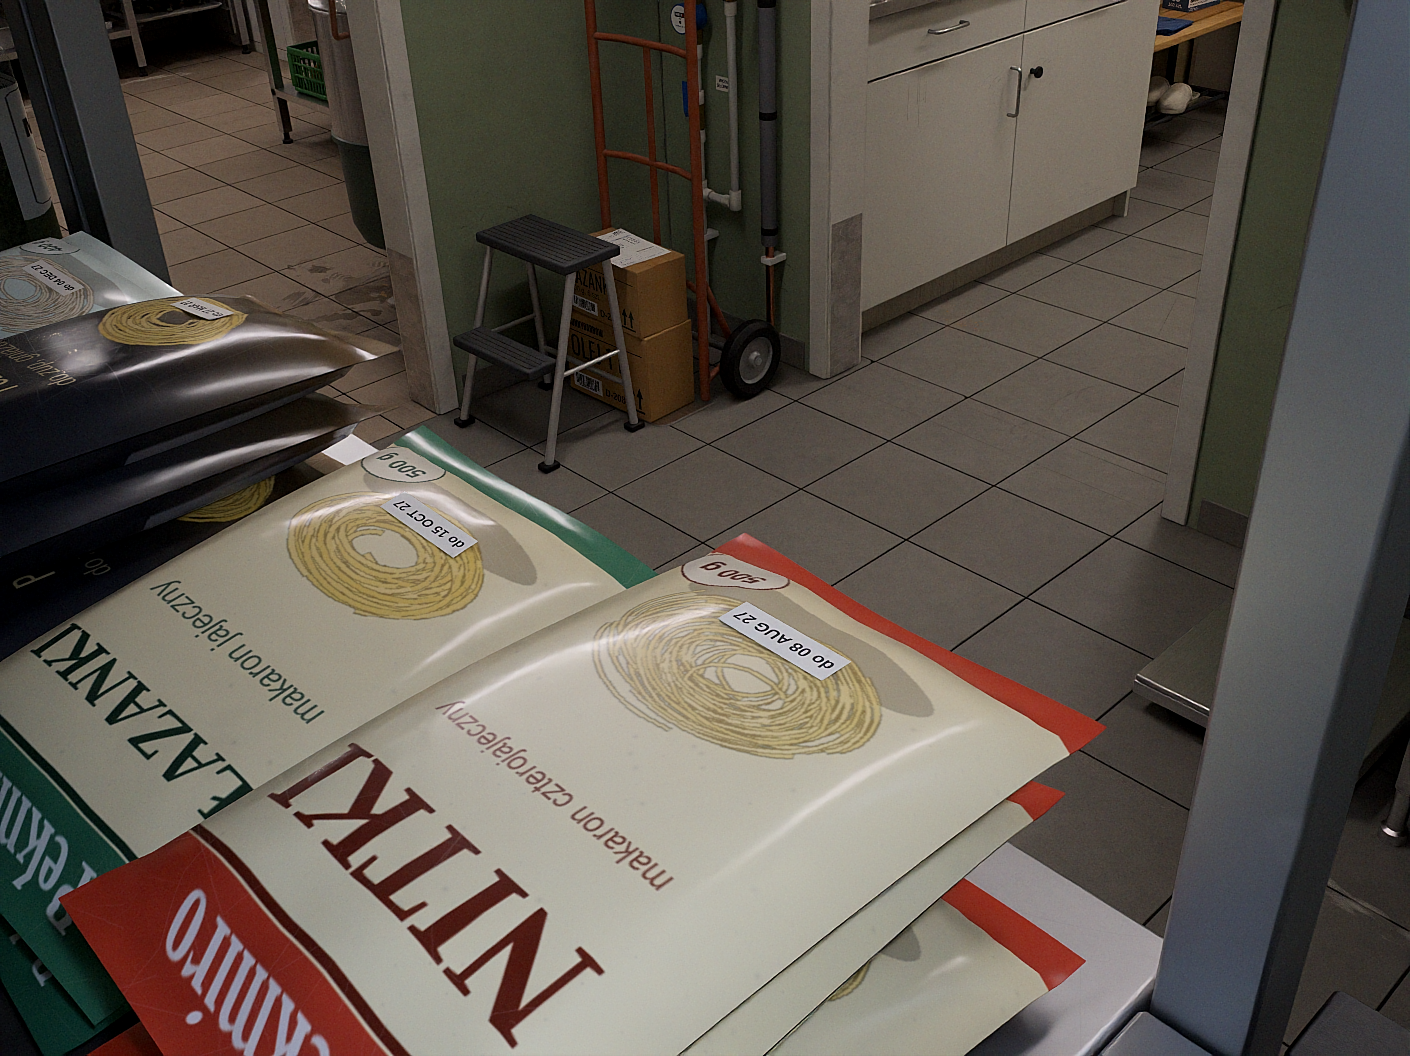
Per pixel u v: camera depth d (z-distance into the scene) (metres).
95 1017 0.374
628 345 3.373
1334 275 0.280
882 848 0.329
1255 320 2.665
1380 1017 0.380
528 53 3.321
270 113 5.965
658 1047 0.288
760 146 3.376
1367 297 0.277
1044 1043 0.396
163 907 0.325
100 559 0.559
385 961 0.292
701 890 0.305
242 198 5.026
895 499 3.102
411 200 3.233
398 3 3.028
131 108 6.117
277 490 0.605
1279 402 0.300
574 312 3.476
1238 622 0.330
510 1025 0.278
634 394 3.437
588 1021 0.280
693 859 0.311
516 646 0.385
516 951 0.292
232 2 6.760
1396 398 0.280
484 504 0.511
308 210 4.889
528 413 3.520
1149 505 3.042
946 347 3.754
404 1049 0.278
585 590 0.484
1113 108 4.208
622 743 0.345
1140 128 4.359
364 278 4.330
